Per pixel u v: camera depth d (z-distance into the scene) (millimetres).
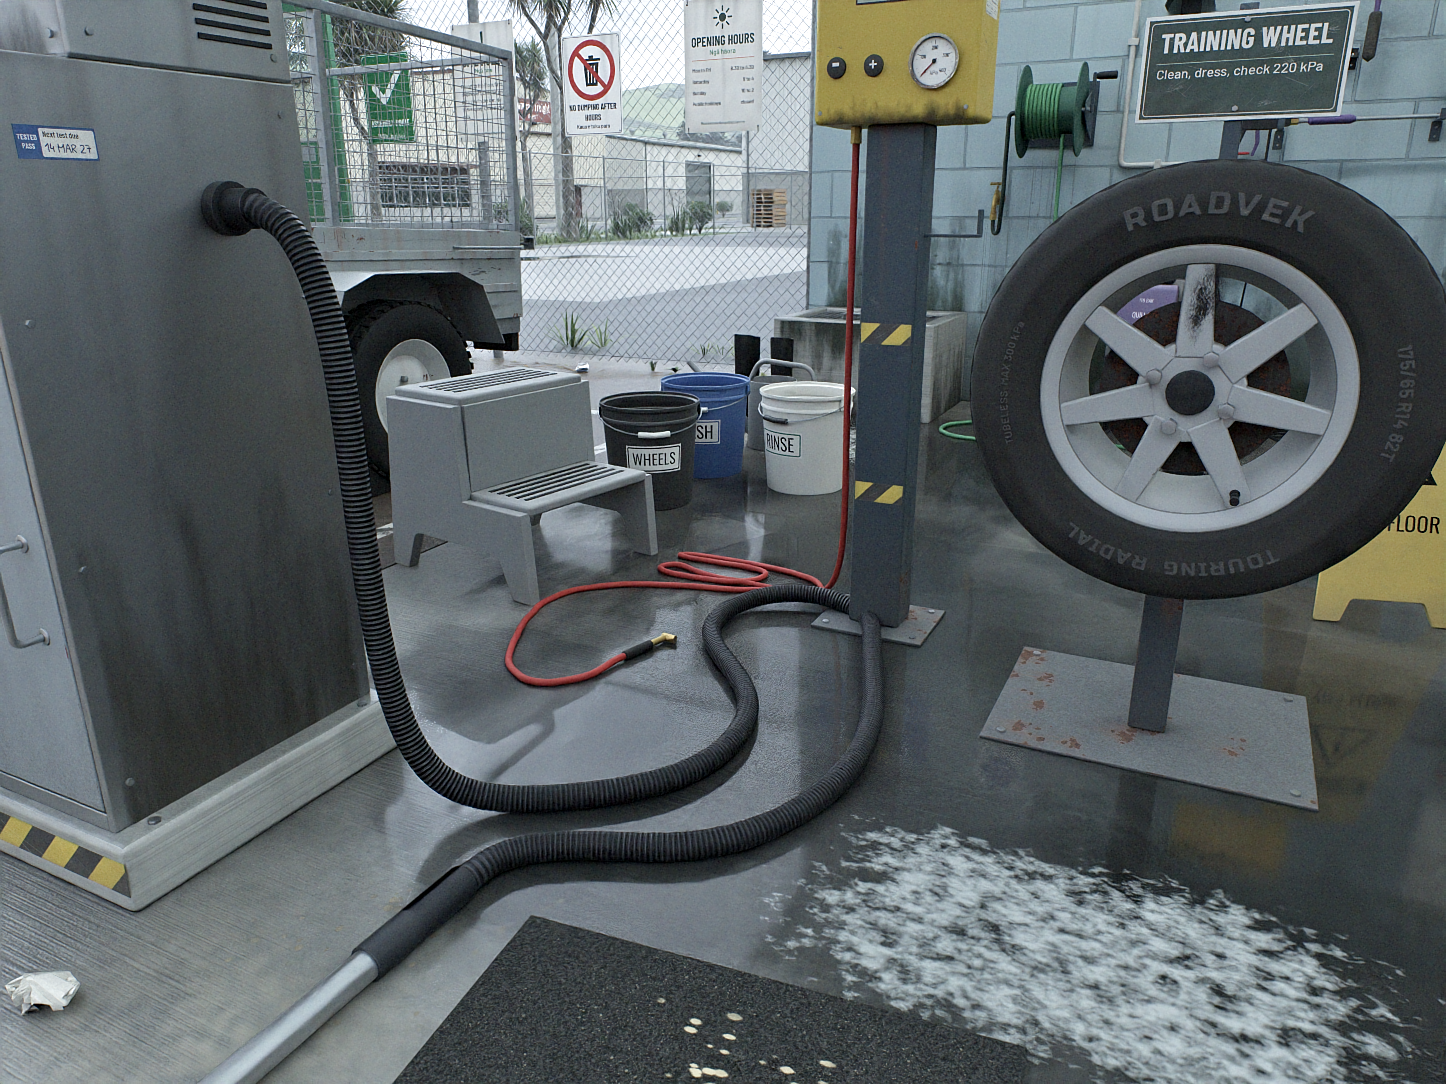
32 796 1358
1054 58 4038
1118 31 3913
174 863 1322
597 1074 1032
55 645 1219
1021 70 4104
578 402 2572
